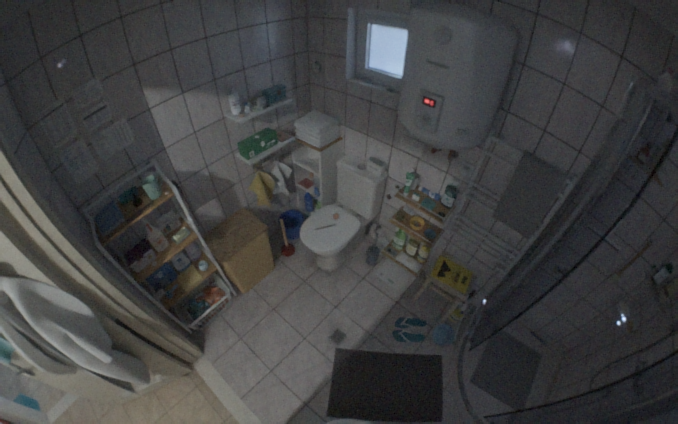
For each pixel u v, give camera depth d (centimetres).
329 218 201.7
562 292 130.4
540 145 100.4
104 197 107.4
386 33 128.4
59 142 75.6
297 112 190.1
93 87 77.1
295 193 244.3
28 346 49.5
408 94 94.3
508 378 149.6
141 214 109.2
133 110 100.2
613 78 55.6
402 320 193.8
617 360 80.2
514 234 139.4
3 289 42.3
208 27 103.5
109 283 89.9
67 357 67.7
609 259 95.6
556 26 61.7
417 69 83.7
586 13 47.8
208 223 181.5
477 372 155.6
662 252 65.7
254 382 164.3
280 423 146.8
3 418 58.9
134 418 134.4
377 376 167.6
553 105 84.7
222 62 122.9
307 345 183.6
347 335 188.9
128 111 98.3
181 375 160.2
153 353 125.0
